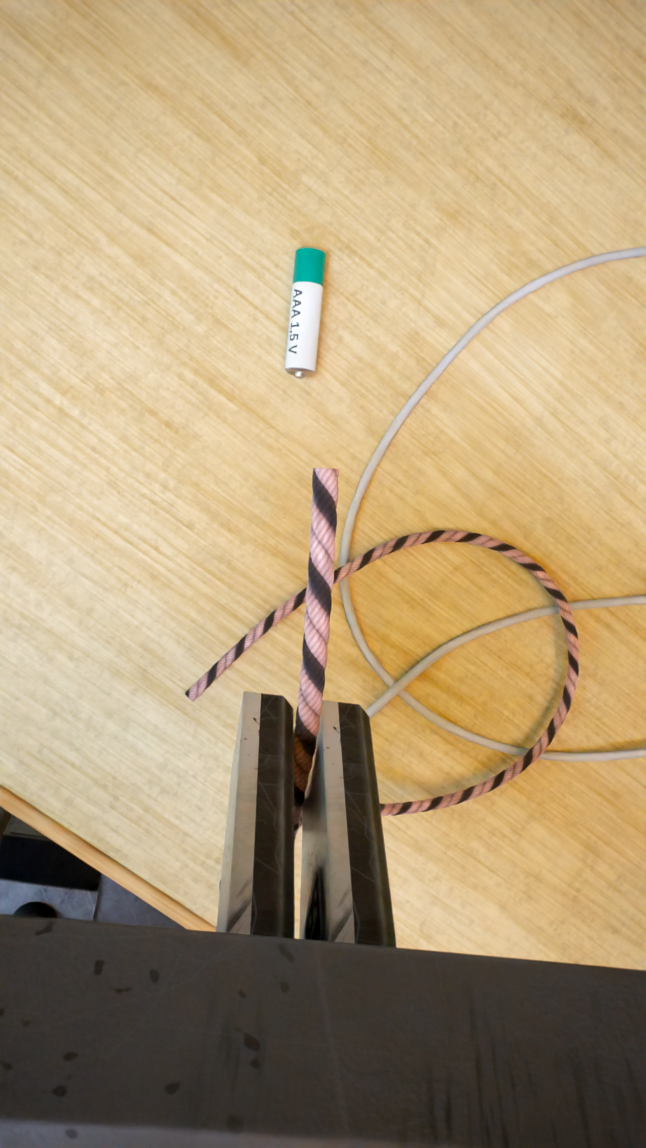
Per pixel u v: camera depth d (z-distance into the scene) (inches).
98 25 13.21
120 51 13.27
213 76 13.52
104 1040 3.94
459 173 14.24
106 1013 4.03
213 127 13.53
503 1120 3.96
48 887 39.40
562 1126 3.98
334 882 5.34
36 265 13.08
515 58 14.39
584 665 14.73
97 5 13.20
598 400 14.72
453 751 14.33
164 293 13.42
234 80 13.58
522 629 14.52
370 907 5.23
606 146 14.69
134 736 13.41
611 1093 4.13
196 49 13.47
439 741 14.29
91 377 13.24
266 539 13.74
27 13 13.02
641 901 14.96
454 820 14.35
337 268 13.90
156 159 13.38
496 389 14.40
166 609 13.48
